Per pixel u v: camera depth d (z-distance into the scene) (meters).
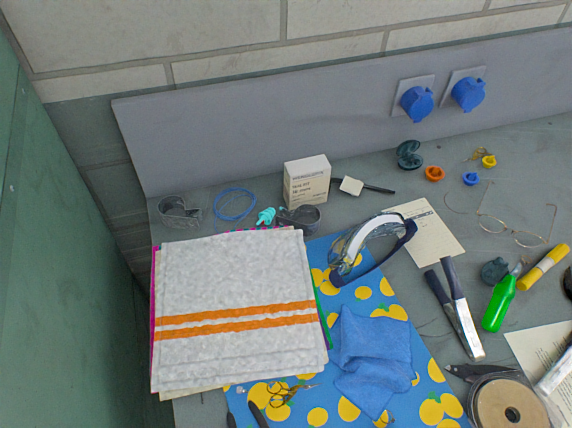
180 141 0.806
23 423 0.408
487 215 0.837
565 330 0.736
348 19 0.738
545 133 1.057
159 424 1.022
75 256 0.672
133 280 1.088
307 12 0.705
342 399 0.653
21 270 0.474
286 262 0.767
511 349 0.714
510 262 0.820
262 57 0.744
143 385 0.937
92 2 0.599
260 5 0.673
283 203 0.897
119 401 0.735
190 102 0.747
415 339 0.715
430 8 0.771
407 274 0.798
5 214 0.463
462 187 0.938
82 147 0.776
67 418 0.509
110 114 0.741
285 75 0.774
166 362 0.656
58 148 0.713
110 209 0.916
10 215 0.475
